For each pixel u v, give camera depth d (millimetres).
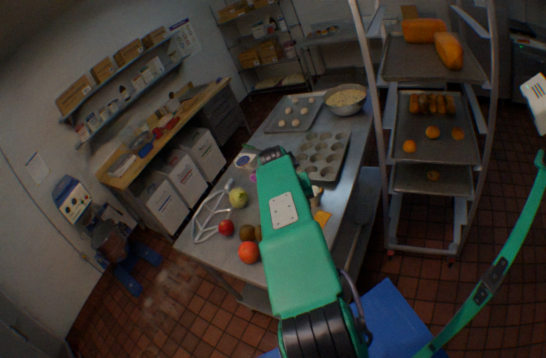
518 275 955
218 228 1080
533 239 1016
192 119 2975
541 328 537
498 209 1388
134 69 2638
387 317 646
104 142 2429
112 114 2279
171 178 2445
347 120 1398
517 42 1344
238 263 973
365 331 226
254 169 1386
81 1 1746
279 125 1594
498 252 1180
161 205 2355
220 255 1035
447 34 768
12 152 1413
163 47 2940
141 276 2379
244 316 1715
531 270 890
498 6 1260
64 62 1823
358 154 1165
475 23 604
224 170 3133
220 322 1733
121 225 2281
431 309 1217
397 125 1246
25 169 1578
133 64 2613
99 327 1984
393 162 1081
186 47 3258
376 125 988
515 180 1429
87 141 2012
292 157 494
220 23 3589
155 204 2295
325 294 224
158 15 2762
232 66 4102
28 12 900
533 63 1314
